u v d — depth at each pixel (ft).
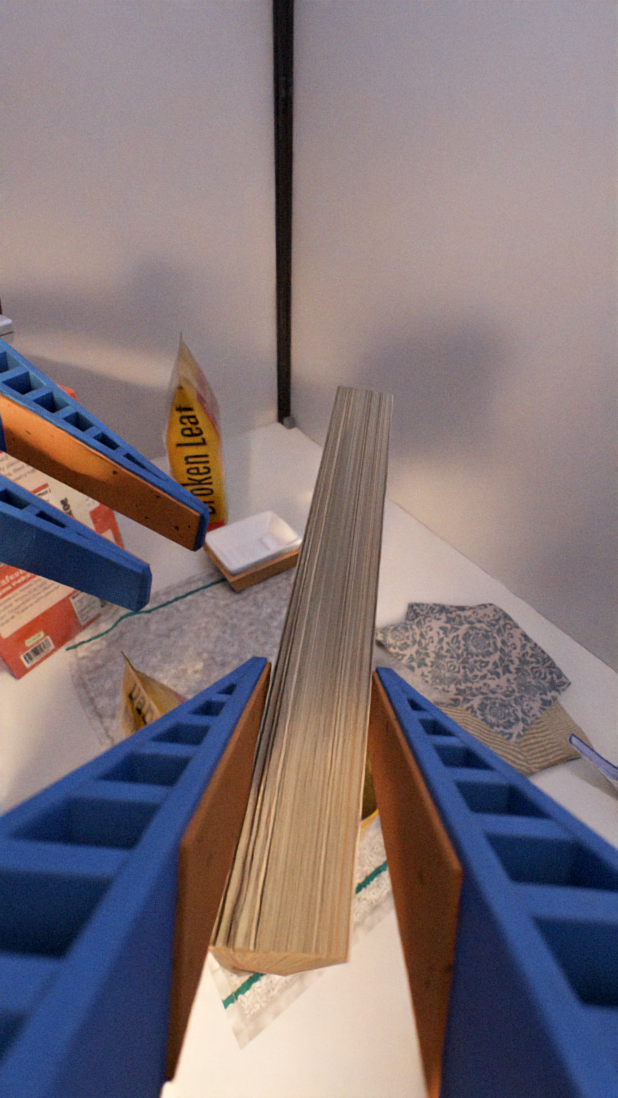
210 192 2.299
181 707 0.263
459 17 1.543
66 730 1.705
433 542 2.505
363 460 0.537
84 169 1.988
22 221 1.969
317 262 2.500
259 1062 1.148
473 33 1.528
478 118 1.611
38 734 1.691
